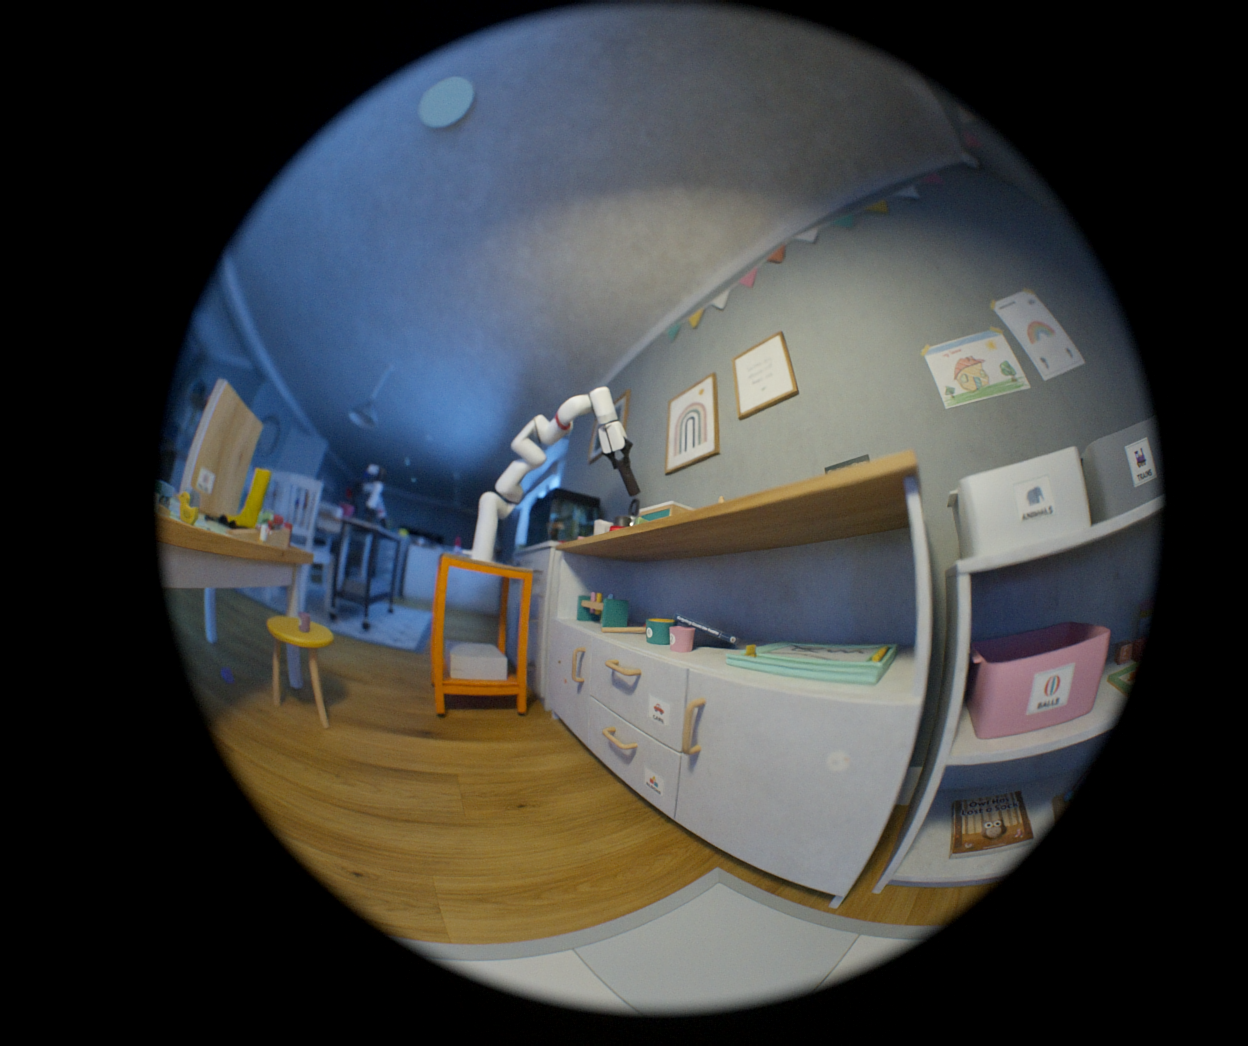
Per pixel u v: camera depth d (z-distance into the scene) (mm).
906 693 221
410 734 497
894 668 327
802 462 843
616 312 1765
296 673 308
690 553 987
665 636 716
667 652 615
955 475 458
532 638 1232
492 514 1143
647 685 559
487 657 938
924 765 266
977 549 252
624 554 1117
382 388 2225
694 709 447
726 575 949
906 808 252
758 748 329
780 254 1041
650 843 341
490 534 1125
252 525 258
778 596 778
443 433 3368
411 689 789
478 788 406
